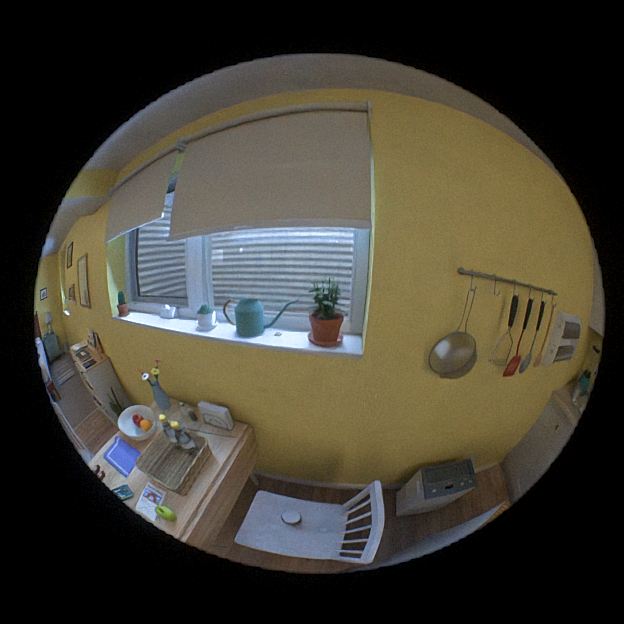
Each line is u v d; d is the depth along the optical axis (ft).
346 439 2.641
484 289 1.740
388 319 2.018
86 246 2.578
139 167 1.604
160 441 1.691
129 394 3.769
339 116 1.314
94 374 2.747
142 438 1.613
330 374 2.309
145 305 3.194
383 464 2.788
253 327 2.437
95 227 2.338
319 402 2.466
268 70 0.584
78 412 2.452
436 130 1.220
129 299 3.279
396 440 2.533
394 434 2.494
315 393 2.428
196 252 2.691
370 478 3.018
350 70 0.642
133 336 2.831
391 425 2.441
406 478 2.935
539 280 1.507
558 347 1.493
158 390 2.519
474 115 0.818
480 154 1.194
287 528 1.397
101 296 2.814
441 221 1.632
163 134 1.438
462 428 2.324
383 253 1.837
